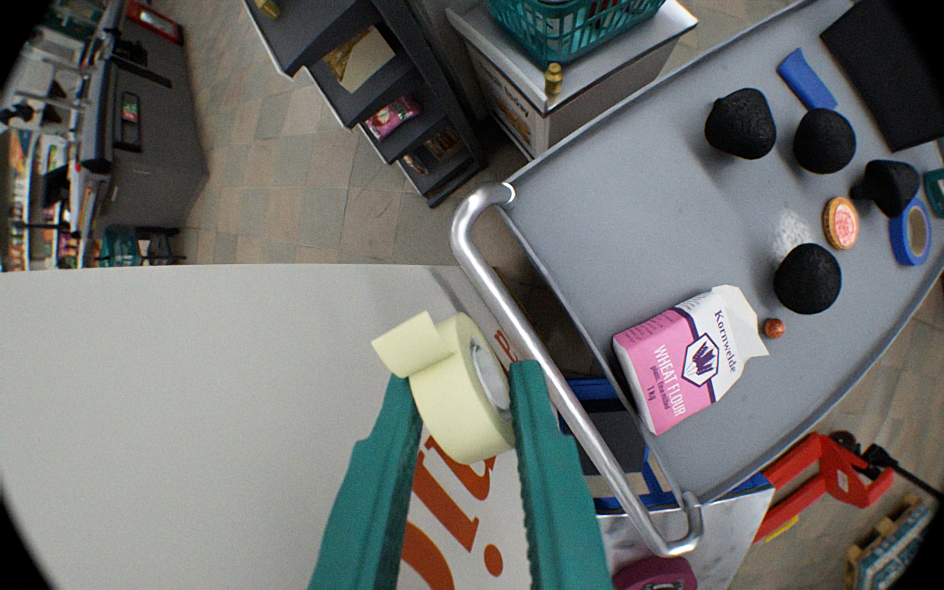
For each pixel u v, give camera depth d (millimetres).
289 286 161
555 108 521
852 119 178
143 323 71
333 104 550
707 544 321
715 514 316
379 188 1283
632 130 279
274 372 120
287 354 133
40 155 834
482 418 76
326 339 166
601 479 1173
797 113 211
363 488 56
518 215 322
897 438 634
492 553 158
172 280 91
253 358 113
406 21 361
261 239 1506
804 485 843
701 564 324
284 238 1455
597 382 943
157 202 1375
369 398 168
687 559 331
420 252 1265
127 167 1003
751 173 246
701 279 278
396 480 60
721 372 243
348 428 139
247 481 78
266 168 1456
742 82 229
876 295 196
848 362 219
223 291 115
